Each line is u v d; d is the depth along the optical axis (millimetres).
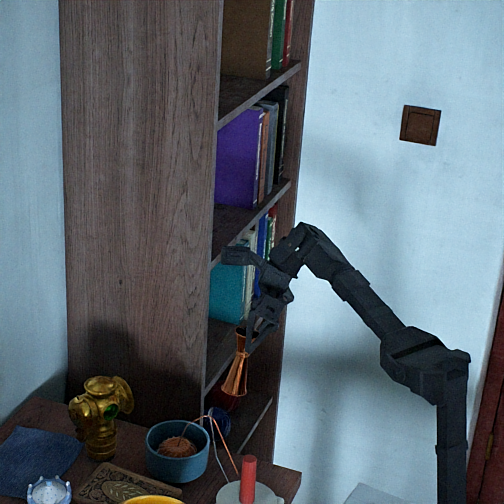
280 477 1683
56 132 1757
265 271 1566
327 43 2092
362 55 2075
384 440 2456
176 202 1718
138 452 1721
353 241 2261
